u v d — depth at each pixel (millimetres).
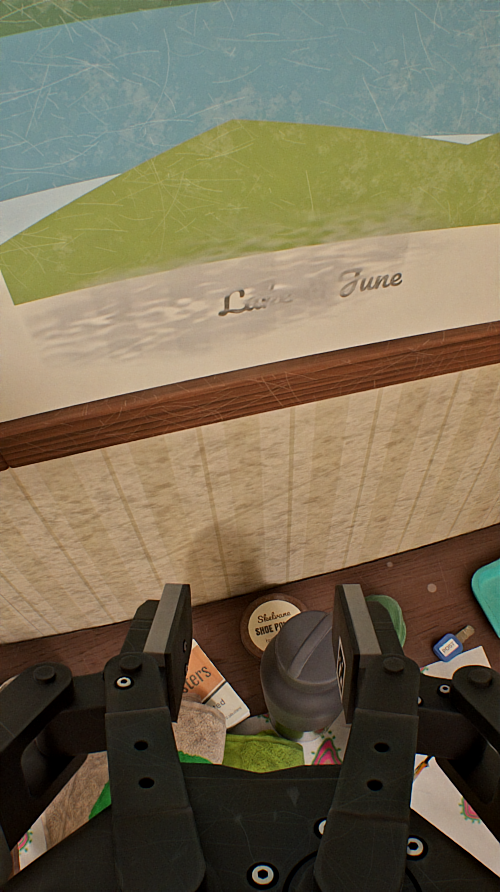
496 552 627
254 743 482
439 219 277
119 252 251
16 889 64
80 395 315
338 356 334
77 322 275
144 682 113
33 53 172
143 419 329
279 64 198
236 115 212
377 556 632
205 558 531
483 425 470
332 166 241
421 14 190
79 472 387
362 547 601
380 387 360
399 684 111
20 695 106
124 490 416
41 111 190
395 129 231
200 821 79
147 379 319
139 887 59
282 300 296
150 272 264
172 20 176
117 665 118
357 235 275
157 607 152
